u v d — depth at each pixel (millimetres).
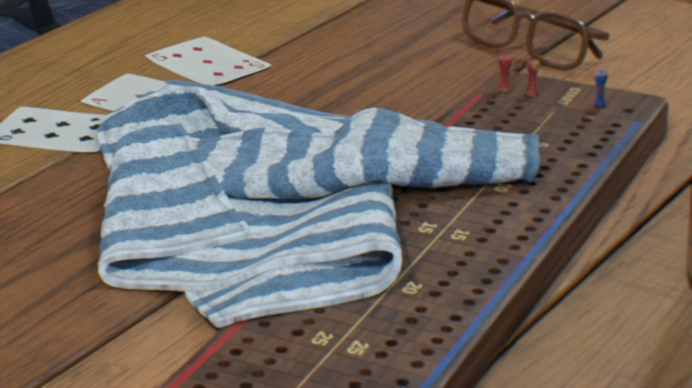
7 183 1104
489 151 1038
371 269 918
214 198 1037
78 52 1323
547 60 1252
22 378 882
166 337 914
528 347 890
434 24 1349
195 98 1158
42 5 1615
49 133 1177
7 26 1608
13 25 1612
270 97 1223
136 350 903
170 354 897
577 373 864
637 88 1208
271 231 1004
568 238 964
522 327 910
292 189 1026
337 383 821
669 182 1065
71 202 1075
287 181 1025
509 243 948
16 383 878
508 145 1058
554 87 1156
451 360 836
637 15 1348
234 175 1052
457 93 1215
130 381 874
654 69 1240
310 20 1369
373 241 908
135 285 963
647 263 969
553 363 874
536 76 1141
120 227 1004
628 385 852
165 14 1397
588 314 918
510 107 1127
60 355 902
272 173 1034
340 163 1005
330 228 949
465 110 1125
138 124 1157
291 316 883
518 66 1259
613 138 1074
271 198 1051
